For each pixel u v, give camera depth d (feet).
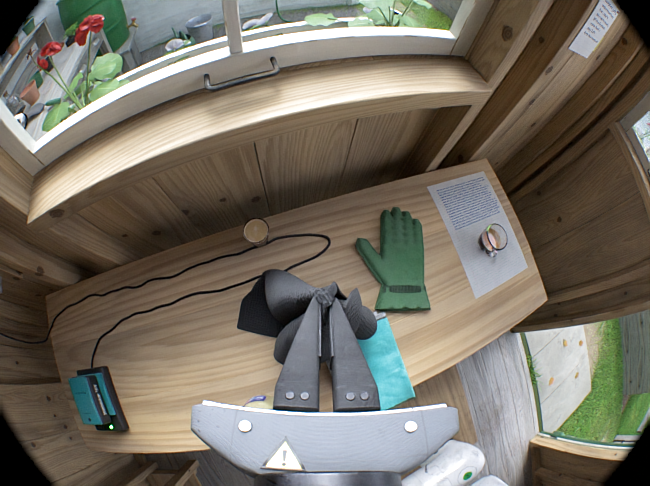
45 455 1.073
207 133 1.005
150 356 1.615
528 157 3.176
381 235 1.999
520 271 2.071
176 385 1.577
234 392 1.618
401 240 1.973
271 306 1.159
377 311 1.879
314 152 1.909
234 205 2.196
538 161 3.128
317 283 1.904
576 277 3.035
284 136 1.627
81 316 1.606
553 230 3.375
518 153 3.338
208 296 1.803
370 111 1.215
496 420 4.098
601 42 1.074
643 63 0.794
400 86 1.179
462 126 1.739
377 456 0.290
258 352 1.724
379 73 1.195
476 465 1.116
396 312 1.887
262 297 1.822
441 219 2.142
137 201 1.587
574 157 2.495
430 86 1.207
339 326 0.533
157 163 1.001
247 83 1.106
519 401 4.234
